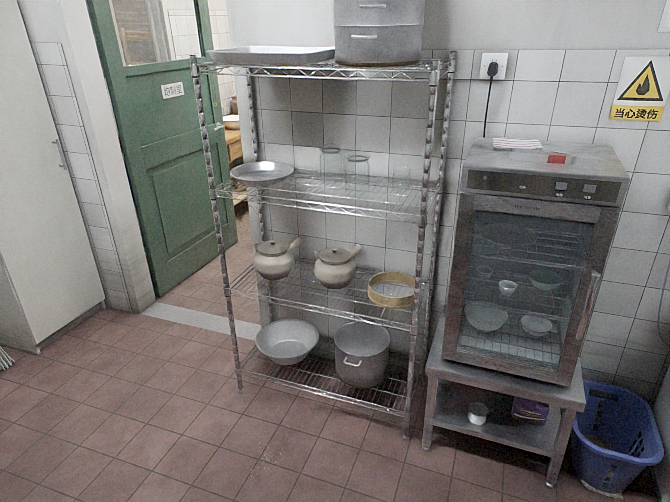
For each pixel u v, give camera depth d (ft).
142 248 9.718
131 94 8.877
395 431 7.069
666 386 6.258
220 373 8.262
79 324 9.653
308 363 7.680
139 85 9.018
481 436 6.245
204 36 10.429
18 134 7.782
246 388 7.920
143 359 8.635
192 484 6.331
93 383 8.098
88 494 6.241
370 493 6.172
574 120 5.503
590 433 6.946
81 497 6.205
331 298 7.934
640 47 5.020
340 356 7.057
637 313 6.229
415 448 6.793
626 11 4.933
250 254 12.372
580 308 5.025
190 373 8.275
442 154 6.102
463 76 5.711
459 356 5.846
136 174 9.247
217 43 14.707
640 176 5.521
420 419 7.272
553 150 5.216
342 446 6.837
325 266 6.660
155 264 10.152
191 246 11.208
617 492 6.116
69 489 6.313
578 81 5.323
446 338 5.796
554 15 5.155
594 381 6.741
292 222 7.535
